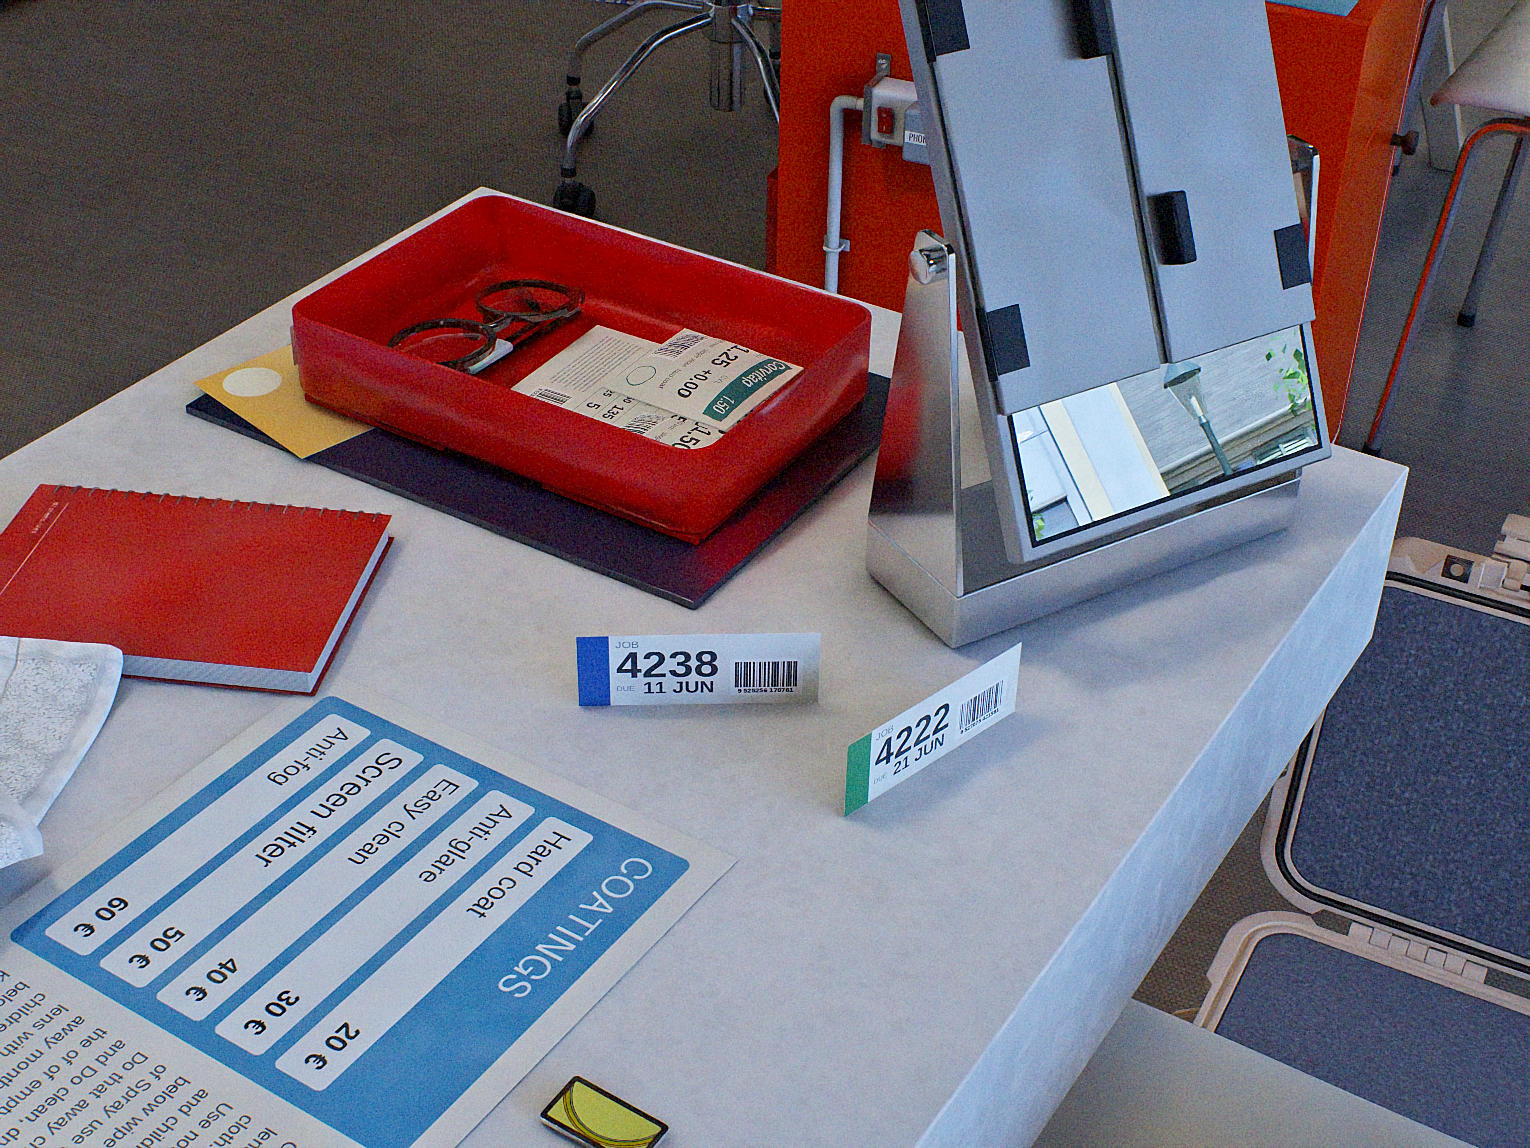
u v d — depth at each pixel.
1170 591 0.978
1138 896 0.868
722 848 0.833
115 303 2.762
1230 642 0.947
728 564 0.982
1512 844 1.573
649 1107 0.727
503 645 0.937
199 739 0.882
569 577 0.980
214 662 0.901
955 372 0.874
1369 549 1.048
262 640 0.914
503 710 0.900
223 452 1.063
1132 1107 1.114
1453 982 1.605
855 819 0.848
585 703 0.903
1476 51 2.364
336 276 1.217
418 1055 0.743
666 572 0.976
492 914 0.800
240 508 0.997
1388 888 1.626
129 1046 0.744
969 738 0.889
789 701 0.907
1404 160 3.188
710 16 2.948
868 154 2.125
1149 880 0.876
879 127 2.056
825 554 0.998
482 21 3.588
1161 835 0.869
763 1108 0.727
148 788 0.856
